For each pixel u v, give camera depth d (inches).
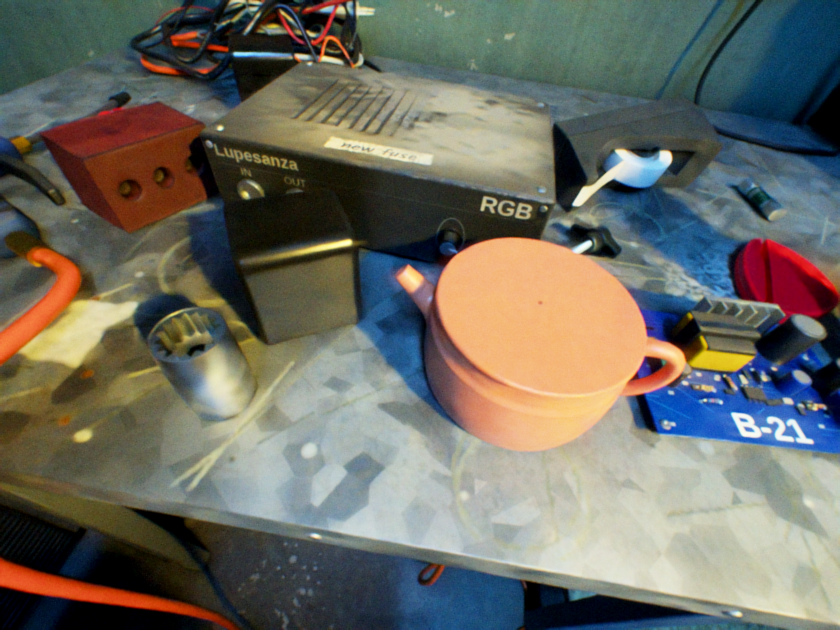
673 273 11.08
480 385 5.83
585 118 12.60
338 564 33.05
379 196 8.88
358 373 7.83
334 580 32.28
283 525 6.15
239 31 16.74
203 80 16.94
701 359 8.11
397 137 9.36
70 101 14.41
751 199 14.20
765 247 11.72
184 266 9.34
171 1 21.14
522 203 8.31
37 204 10.32
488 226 8.90
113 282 8.79
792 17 18.08
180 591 30.81
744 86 20.33
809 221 13.91
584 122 12.45
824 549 6.46
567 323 6.24
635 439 7.47
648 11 18.64
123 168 9.03
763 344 8.84
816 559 6.35
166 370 5.70
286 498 6.17
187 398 6.25
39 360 7.33
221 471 6.34
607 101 20.40
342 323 8.18
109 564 31.50
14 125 12.88
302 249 6.49
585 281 6.98
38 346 7.52
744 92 20.52
